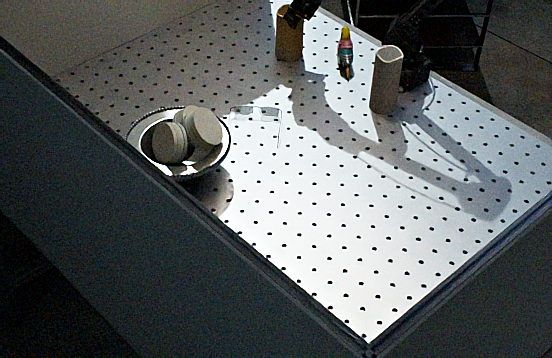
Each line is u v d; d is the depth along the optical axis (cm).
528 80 381.2
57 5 221.8
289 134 218.0
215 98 228.5
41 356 267.2
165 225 121.7
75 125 129.6
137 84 232.4
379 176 206.9
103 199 136.9
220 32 252.1
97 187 136.2
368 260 186.7
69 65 236.3
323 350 102.4
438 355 113.6
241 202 199.3
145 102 226.6
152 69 237.7
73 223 156.7
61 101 130.1
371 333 172.1
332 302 177.8
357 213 197.4
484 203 200.7
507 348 143.4
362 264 185.8
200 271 120.2
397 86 219.8
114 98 227.6
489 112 226.4
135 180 121.9
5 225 308.7
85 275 168.3
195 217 112.4
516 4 429.0
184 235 118.1
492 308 120.6
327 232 192.7
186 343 141.1
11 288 262.8
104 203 137.5
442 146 215.7
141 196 123.3
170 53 243.6
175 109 210.3
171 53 243.6
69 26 228.6
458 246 190.3
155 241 128.1
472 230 194.1
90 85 231.6
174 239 121.7
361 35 253.0
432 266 185.7
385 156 212.4
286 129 219.4
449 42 374.2
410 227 194.4
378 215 197.0
